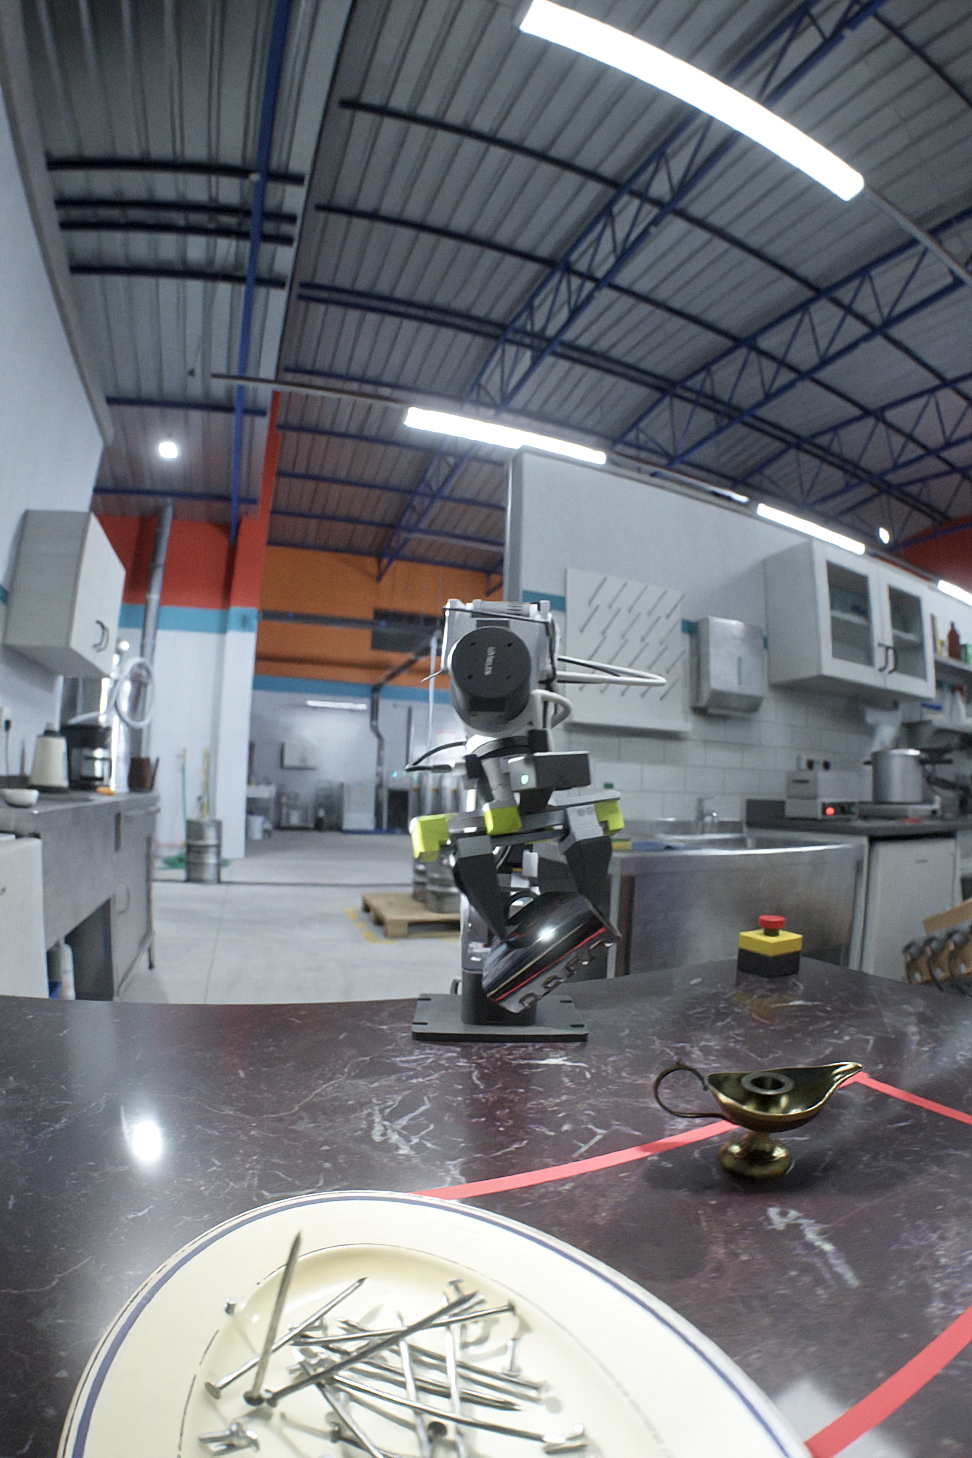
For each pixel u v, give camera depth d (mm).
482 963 644
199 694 7711
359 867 7581
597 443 9714
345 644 13590
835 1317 206
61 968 1729
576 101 3467
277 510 11629
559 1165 378
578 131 3788
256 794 10947
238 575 7744
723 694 2290
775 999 722
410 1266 251
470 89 3381
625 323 6758
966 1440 110
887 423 7812
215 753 7766
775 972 820
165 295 4108
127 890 2119
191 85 2135
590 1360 185
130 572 7386
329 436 9279
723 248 5103
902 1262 233
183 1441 121
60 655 2249
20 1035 466
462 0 2483
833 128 3159
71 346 2039
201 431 5978
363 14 2566
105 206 3018
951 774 3113
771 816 2497
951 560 10879
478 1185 352
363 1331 205
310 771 13222
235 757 7676
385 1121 431
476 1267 247
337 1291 234
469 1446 148
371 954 3619
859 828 1926
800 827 2182
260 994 2727
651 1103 469
